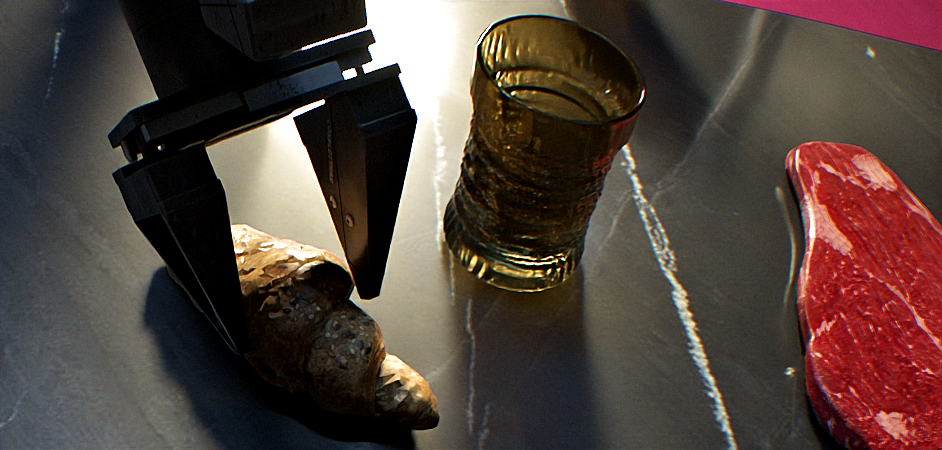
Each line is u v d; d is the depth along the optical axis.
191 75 0.352
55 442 0.438
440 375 0.450
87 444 0.437
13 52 0.580
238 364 0.456
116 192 0.514
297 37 0.286
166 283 0.481
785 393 0.441
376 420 0.439
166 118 0.345
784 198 0.510
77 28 0.590
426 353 0.457
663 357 0.453
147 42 0.358
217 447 0.434
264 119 0.358
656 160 0.523
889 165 0.530
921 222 0.482
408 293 0.475
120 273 0.485
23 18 0.599
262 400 0.446
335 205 0.416
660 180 0.514
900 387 0.421
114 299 0.477
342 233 0.426
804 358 0.440
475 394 0.445
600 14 0.597
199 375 0.454
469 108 0.543
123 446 0.436
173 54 0.352
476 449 0.430
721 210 0.503
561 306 0.469
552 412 0.439
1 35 0.591
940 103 0.571
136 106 0.548
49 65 0.572
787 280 0.478
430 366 0.453
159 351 0.461
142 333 0.466
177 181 0.348
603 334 0.460
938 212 0.510
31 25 0.594
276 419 0.441
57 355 0.462
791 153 0.515
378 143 0.364
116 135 0.382
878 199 0.488
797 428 0.431
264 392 0.448
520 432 0.434
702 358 0.452
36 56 0.577
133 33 0.366
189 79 0.354
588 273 0.480
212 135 0.356
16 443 0.438
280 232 0.496
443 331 0.463
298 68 0.353
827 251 0.466
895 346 0.432
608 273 0.480
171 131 0.346
